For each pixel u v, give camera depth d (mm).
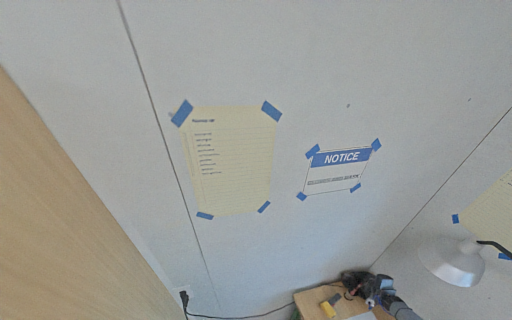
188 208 536
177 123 379
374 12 342
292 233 767
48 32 260
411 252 1018
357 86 426
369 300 995
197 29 297
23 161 270
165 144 407
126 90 324
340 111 457
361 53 382
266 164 504
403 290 1111
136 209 492
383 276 886
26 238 250
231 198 552
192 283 827
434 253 718
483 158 688
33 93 297
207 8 284
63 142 351
